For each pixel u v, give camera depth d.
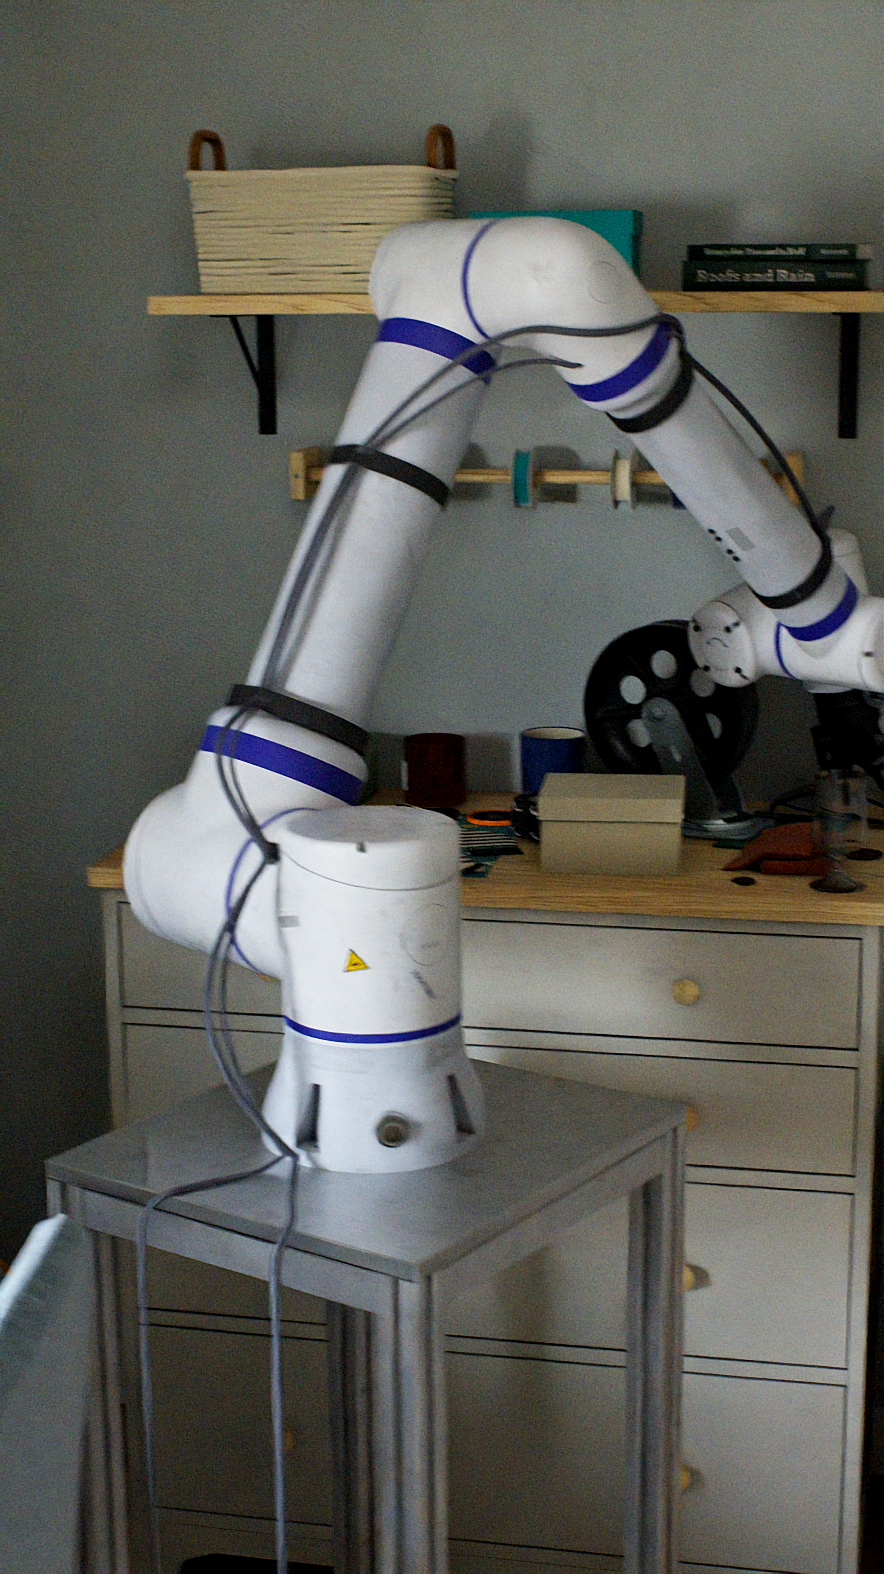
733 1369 2.625
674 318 2.226
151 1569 2.844
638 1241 2.205
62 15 2.934
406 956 2.022
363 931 2.010
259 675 2.214
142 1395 2.794
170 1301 2.759
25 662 3.128
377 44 2.858
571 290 2.143
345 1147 2.034
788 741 2.931
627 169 2.826
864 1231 2.558
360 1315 2.429
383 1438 1.901
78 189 2.977
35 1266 1.447
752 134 2.787
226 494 3.020
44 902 3.196
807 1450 2.627
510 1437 2.702
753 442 2.863
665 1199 2.180
